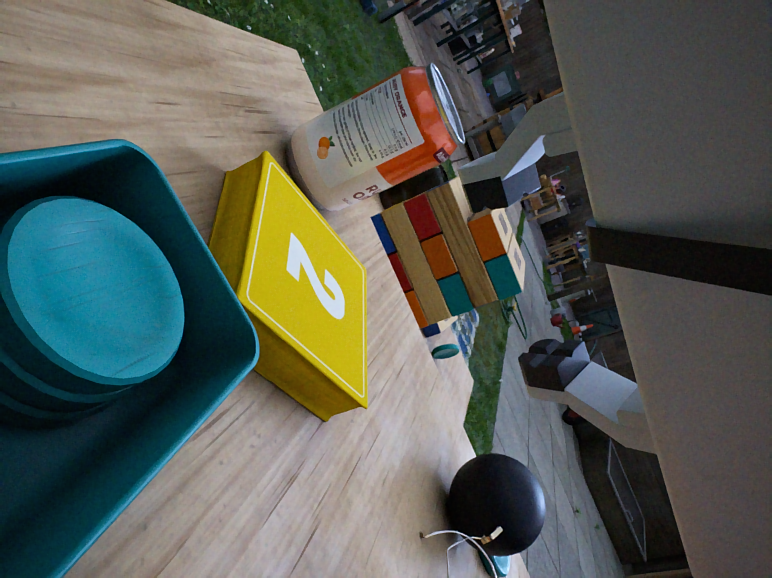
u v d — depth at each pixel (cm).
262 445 25.1
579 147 12.8
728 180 10.9
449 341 126.6
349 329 31.0
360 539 29.9
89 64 23.7
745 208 10.9
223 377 18.6
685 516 15.5
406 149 34.8
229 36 36.5
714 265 11.1
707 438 13.8
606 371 18.3
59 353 13.7
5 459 15.1
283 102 40.8
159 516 19.0
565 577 332.6
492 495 39.0
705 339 12.6
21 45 20.9
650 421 14.9
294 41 225.8
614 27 11.0
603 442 599.1
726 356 12.5
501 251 73.8
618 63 11.3
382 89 34.7
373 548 30.8
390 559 32.1
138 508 18.4
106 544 17.1
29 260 13.8
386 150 34.9
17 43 20.8
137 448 15.8
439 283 77.5
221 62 34.2
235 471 23.0
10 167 13.7
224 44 35.4
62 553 11.7
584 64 11.7
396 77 34.6
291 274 27.1
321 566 26.1
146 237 17.7
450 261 75.9
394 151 34.9
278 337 24.4
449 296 77.7
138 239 17.3
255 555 22.5
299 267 28.1
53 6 23.1
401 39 468.9
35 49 21.4
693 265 11.5
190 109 29.3
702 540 15.4
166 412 17.9
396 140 34.5
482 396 298.4
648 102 11.2
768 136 10.1
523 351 491.8
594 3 11.1
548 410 503.2
